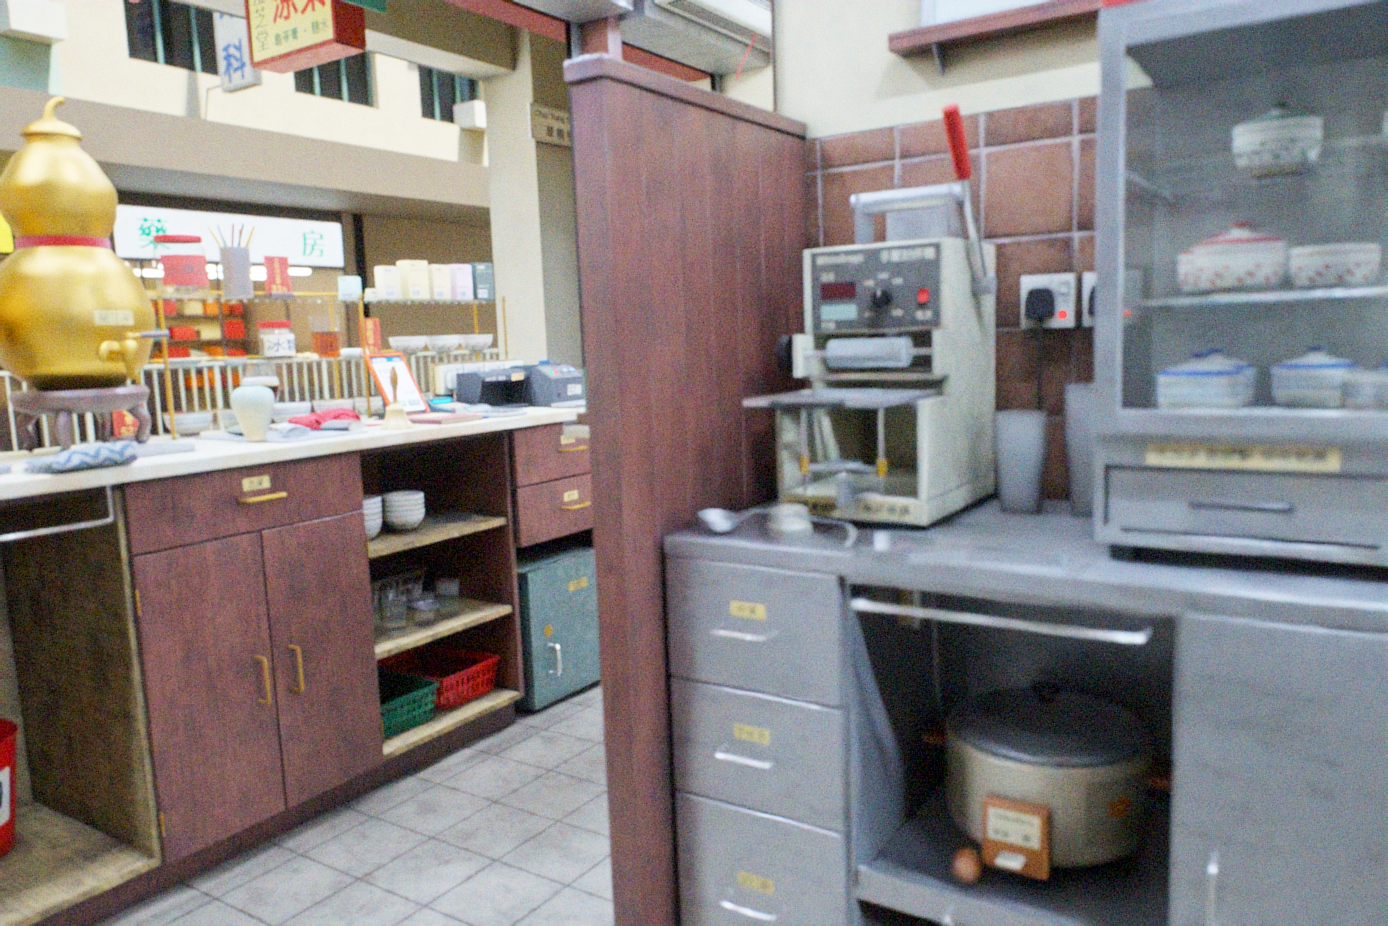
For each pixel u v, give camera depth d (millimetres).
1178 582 1164
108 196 2164
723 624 1501
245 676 2152
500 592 2894
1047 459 1736
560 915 1940
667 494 1570
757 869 1527
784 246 1857
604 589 1516
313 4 4014
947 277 1534
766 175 1791
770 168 1802
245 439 2347
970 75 1726
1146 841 1523
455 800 2446
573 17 3797
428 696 2695
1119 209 1199
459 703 2815
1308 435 1121
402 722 2693
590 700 3088
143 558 1960
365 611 2409
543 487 2923
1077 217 1660
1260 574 1186
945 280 1536
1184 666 1155
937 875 1451
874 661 1486
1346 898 1093
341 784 2442
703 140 1617
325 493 2302
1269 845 1129
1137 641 1147
